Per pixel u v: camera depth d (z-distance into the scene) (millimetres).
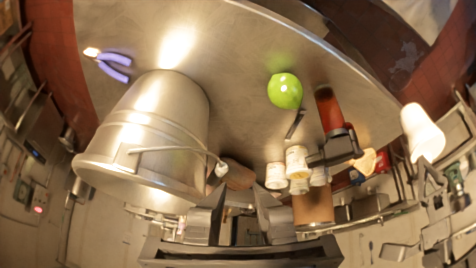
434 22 207
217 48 238
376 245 1946
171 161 186
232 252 106
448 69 842
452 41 610
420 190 159
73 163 144
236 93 311
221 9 189
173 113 222
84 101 1511
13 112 815
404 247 152
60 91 1335
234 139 434
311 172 411
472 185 772
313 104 322
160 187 156
